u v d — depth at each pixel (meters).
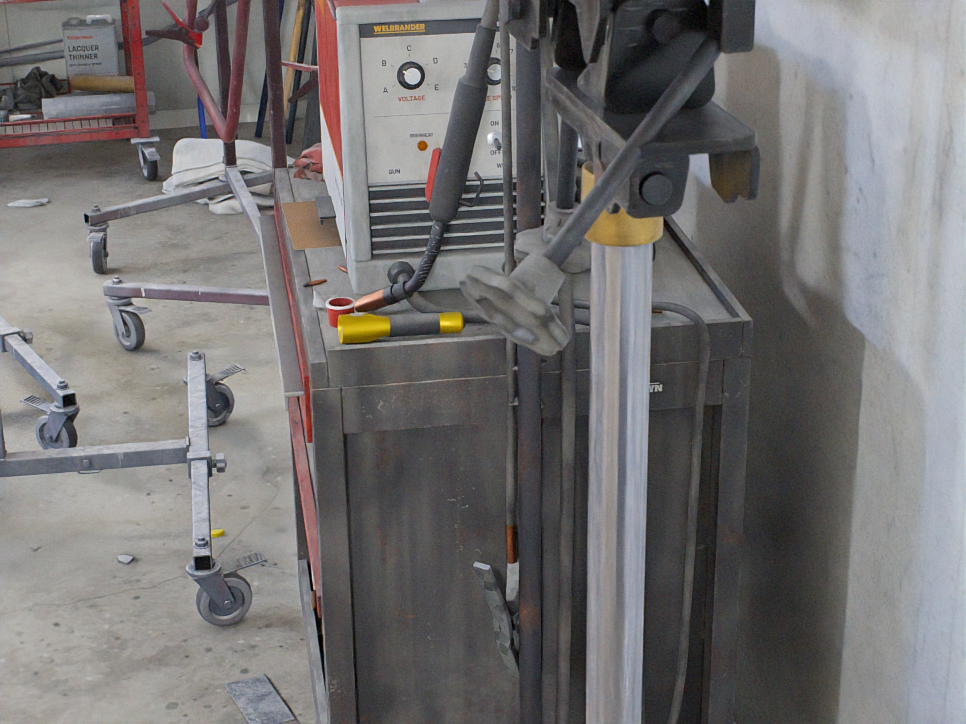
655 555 2.338
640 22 1.313
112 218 4.978
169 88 6.228
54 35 6.071
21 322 4.669
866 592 2.393
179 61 6.201
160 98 6.233
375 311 2.265
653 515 2.315
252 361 4.422
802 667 2.639
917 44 2.094
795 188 2.479
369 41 2.235
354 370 2.139
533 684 2.307
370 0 2.303
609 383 1.488
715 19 1.292
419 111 2.260
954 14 2.003
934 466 2.165
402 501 2.252
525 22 1.463
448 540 2.283
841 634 2.488
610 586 1.560
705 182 2.815
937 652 2.209
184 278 4.944
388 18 2.220
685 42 1.327
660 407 2.219
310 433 2.214
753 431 2.729
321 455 2.174
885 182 2.211
